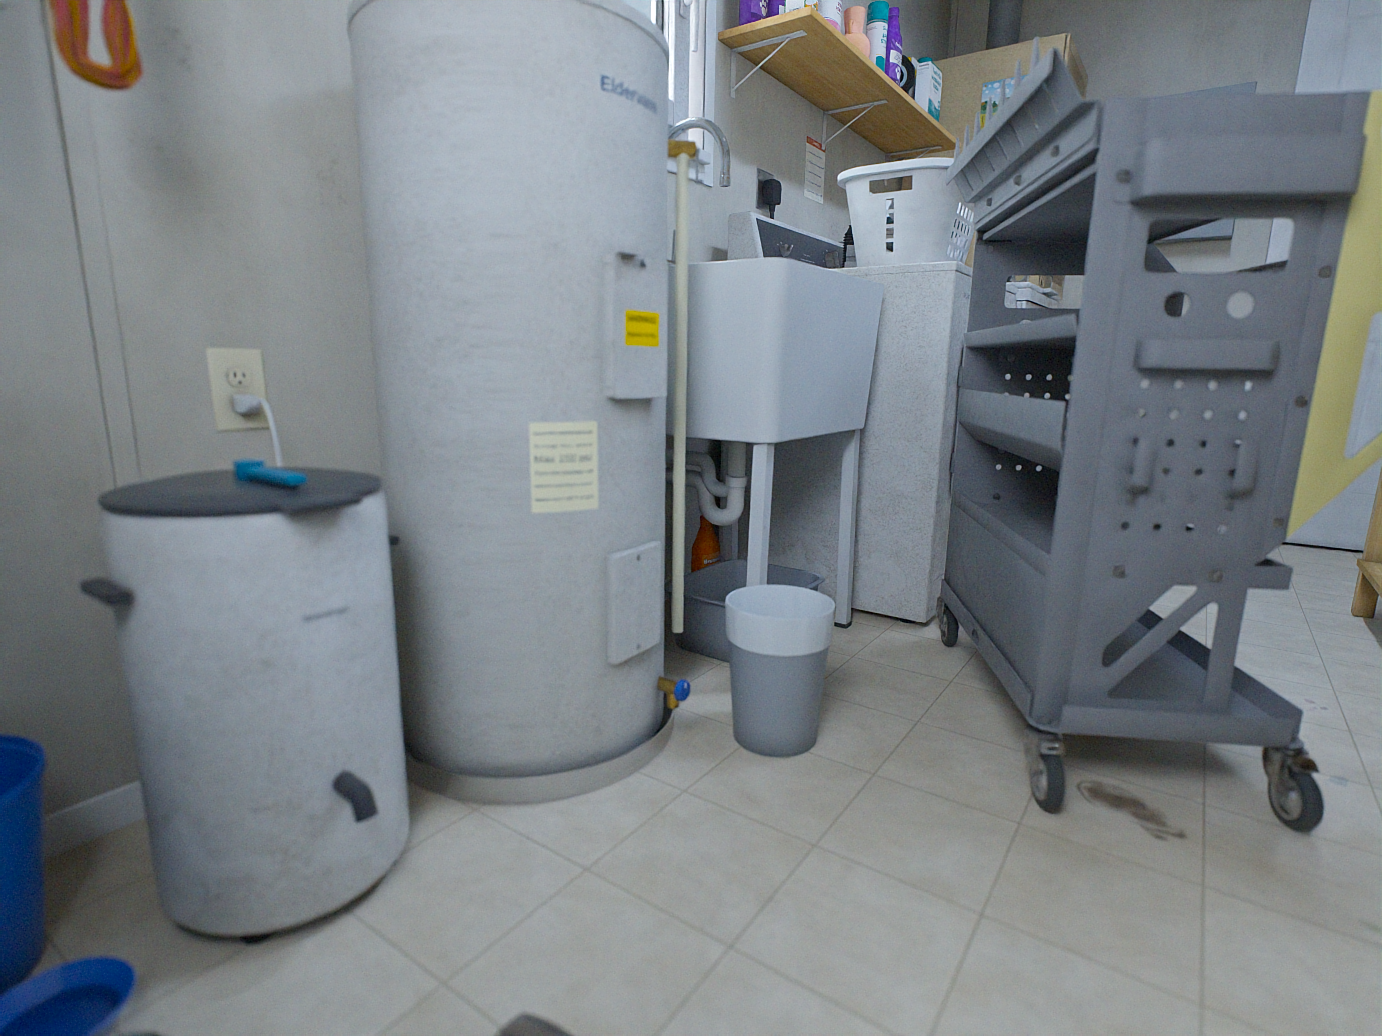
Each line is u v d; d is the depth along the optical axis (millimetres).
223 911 821
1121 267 1016
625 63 1009
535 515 1060
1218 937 885
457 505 1056
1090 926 899
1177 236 2995
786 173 2375
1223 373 1032
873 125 2661
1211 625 1973
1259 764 1277
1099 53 3123
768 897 939
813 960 841
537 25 933
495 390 1016
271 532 759
